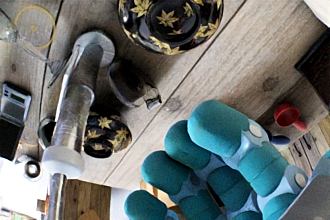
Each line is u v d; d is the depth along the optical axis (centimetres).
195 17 20.2
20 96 34.4
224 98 40.9
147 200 8.6
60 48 29.6
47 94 36.4
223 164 8.1
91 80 23.4
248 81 37.9
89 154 36.6
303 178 5.8
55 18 25.7
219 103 7.3
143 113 42.5
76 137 18.2
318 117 49.2
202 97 40.3
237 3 26.2
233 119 6.9
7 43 26.7
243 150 6.8
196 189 8.9
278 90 40.1
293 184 5.5
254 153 6.5
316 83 30.1
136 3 18.8
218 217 8.3
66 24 26.7
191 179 9.1
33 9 23.6
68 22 26.5
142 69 34.4
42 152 51.8
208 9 19.7
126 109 41.3
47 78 33.6
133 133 47.3
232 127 6.8
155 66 34.2
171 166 8.9
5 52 27.8
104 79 35.3
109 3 25.3
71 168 16.4
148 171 8.8
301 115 47.6
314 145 135.4
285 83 38.7
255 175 6.4
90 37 27.7
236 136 6.8
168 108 42.0
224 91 39.5
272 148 6.6
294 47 31.9
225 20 28.4
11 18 23.6
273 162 6.2
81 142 18.9
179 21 20.5
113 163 57.3
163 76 35.9
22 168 248.5
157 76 35.8
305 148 142.7
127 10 19.7
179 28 21.1
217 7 20.0
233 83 38.1
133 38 22.6
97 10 25.8
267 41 31.2
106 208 226.0
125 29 21.9
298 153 147.5
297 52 32.7
